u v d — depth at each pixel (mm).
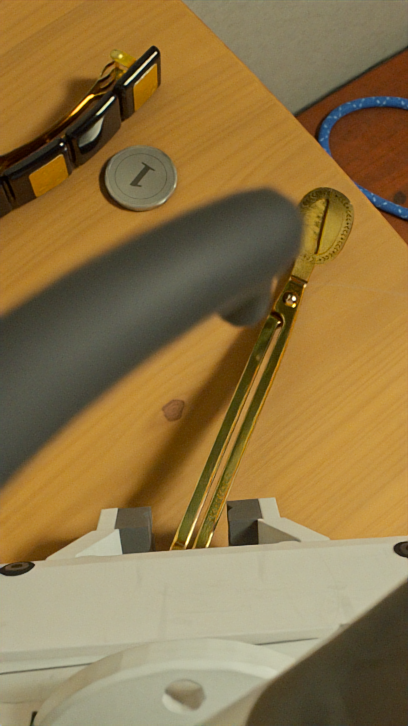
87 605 146
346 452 240
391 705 50
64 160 206
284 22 427
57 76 214
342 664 56
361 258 236
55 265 220
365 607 144
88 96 205
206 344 230
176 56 220
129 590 151
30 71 213
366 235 236
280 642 139
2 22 209
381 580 153
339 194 213
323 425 238
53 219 219
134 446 229
